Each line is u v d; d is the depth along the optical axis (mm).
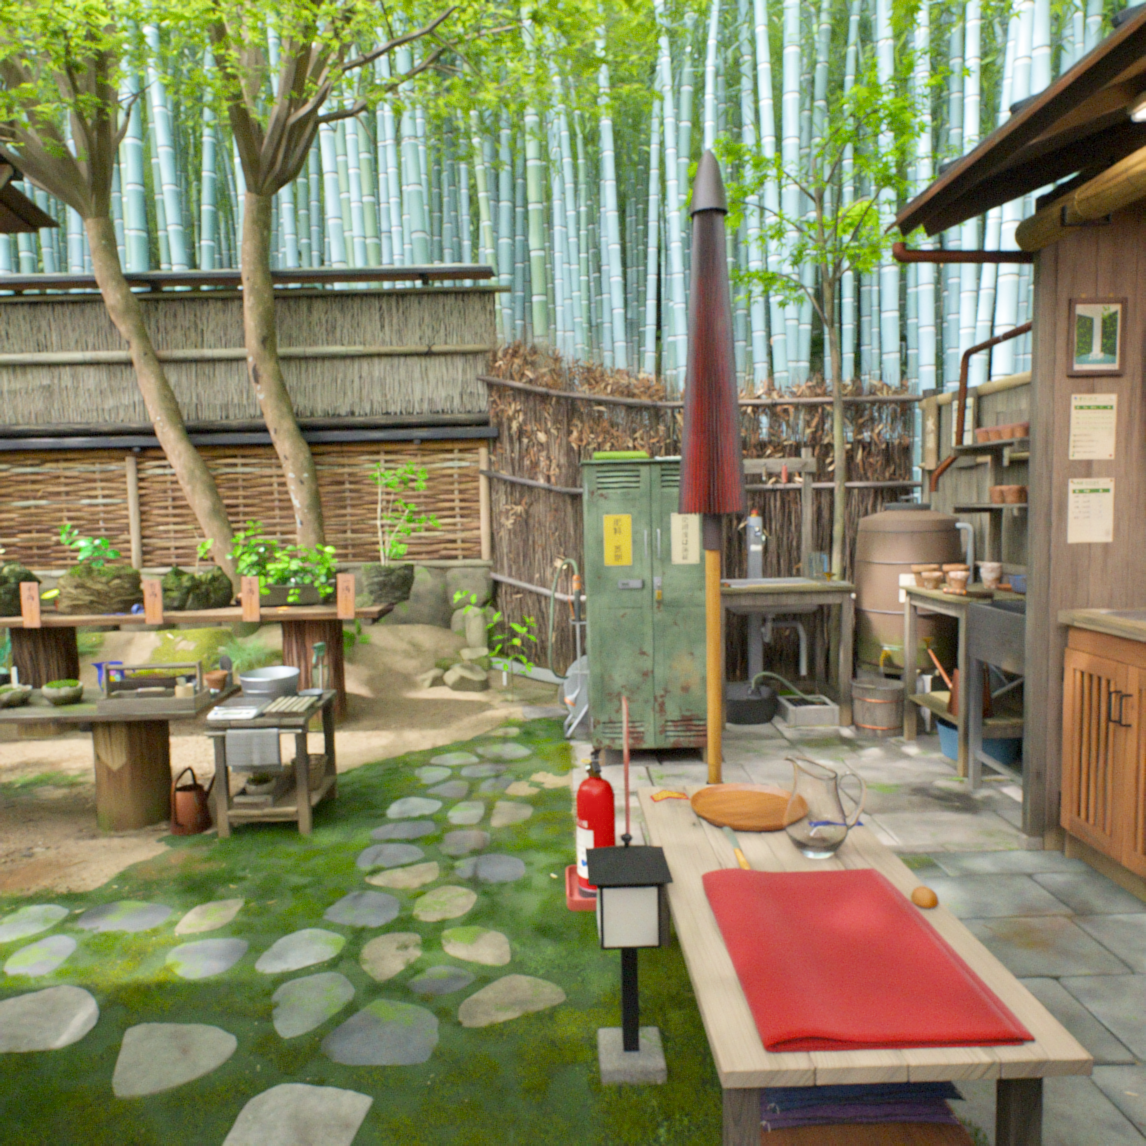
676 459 3669
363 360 5826
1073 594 2758
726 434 2417
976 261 2749
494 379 5665
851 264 4886
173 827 3171
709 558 2515
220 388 5820
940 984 1353
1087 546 2746
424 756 4078
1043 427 2711
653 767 3823
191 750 4293
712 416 2446
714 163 2404
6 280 5546
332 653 4636
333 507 5904
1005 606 3404
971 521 4496
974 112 6746
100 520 5883
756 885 1687
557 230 8673
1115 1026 1901
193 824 3168
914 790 3436
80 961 2291
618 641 3767
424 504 5921
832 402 5016
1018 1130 1278
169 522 5893
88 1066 1853
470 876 2748
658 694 3786
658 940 1727
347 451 5836
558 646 5593
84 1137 1644
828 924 1550
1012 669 3084
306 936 2391
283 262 9703
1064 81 1805
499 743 4266
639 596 3748
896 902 1628
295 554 5916
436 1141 1609
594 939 2316
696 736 3817
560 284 8718
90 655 5542
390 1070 1815
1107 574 2754
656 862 1753
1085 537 2742
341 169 8312
